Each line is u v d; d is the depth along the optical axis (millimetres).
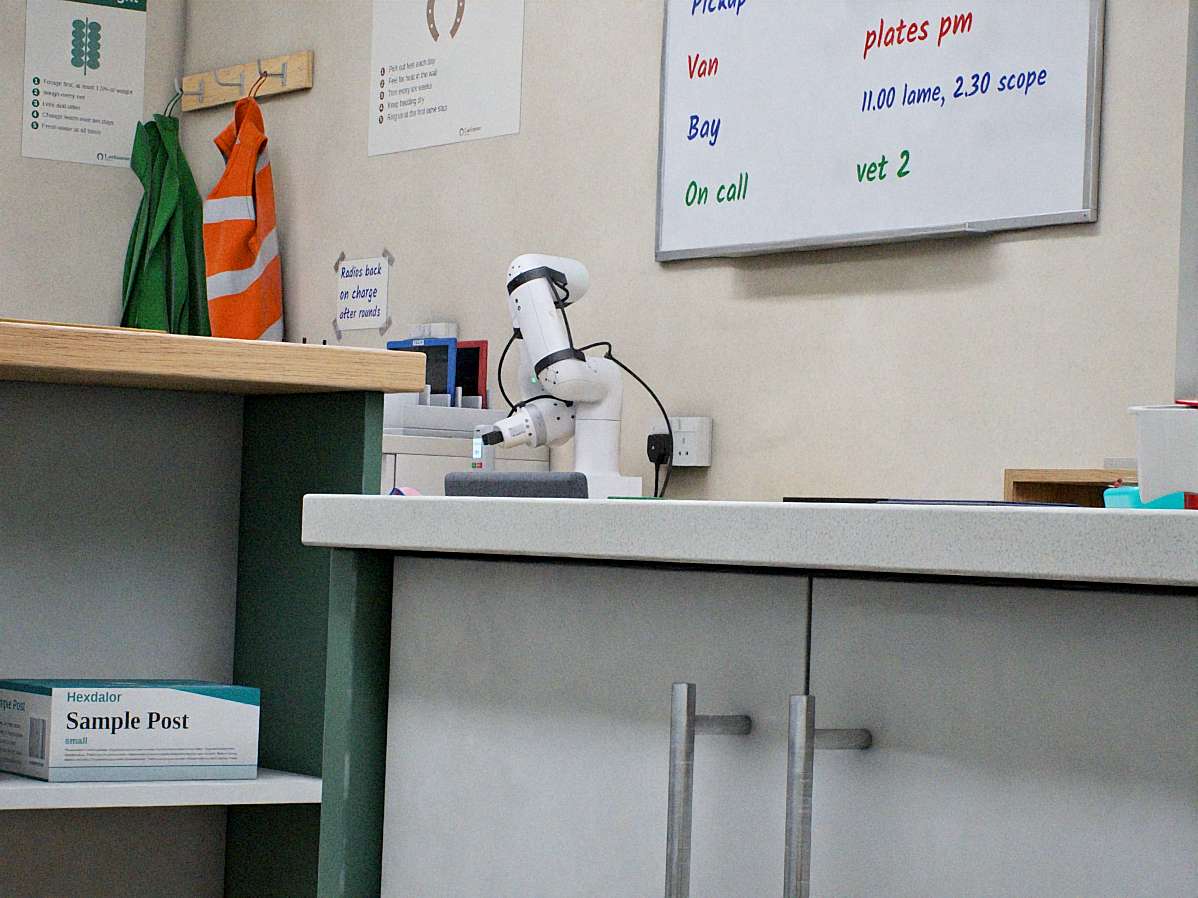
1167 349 4730
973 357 5090
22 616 3263
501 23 6319
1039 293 4968
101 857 3311
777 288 5528
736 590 1570
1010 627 1402
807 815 1455
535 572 1722
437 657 1803
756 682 1553
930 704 1444
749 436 5577
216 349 3061
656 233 5812
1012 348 5014
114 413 3319
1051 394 4934
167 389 3334
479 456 5722
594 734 1668
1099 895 1349
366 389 3163
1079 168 4888
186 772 3130
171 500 3355
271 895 3302
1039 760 1383
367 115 6754
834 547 1443
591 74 6045
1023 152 4996
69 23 7325
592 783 1668
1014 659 1398
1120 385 4809
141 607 3336
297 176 7001
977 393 5078
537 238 6178
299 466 3295
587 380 5518
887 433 5261
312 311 6918
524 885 1717
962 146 5118
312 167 6946
